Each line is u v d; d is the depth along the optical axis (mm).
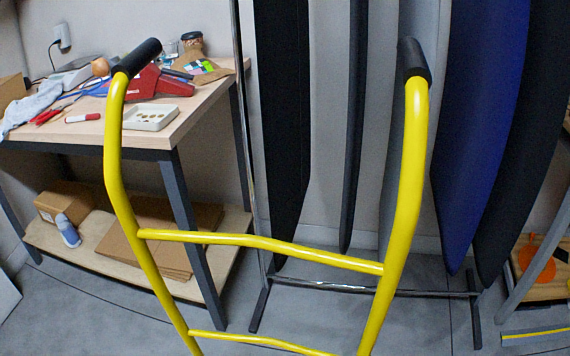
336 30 1071
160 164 814
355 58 547
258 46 560
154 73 851
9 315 1199
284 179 813
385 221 977
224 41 1177
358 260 390
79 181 1846
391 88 1145
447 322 1220
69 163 1777
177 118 795
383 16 1003
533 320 1114
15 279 1407
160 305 1374
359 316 1306
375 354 1151
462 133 781
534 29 530
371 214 1488
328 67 1156
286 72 725
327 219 1560
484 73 610
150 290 1440
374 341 471
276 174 752
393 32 1026
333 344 1208
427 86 311
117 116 380
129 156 838
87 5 1165
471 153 701
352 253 1596
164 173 829
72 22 1225
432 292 1221
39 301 1314
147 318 1312
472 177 687
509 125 520
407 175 314
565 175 1117
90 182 1821
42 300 1323
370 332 453
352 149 637
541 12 479
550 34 461
